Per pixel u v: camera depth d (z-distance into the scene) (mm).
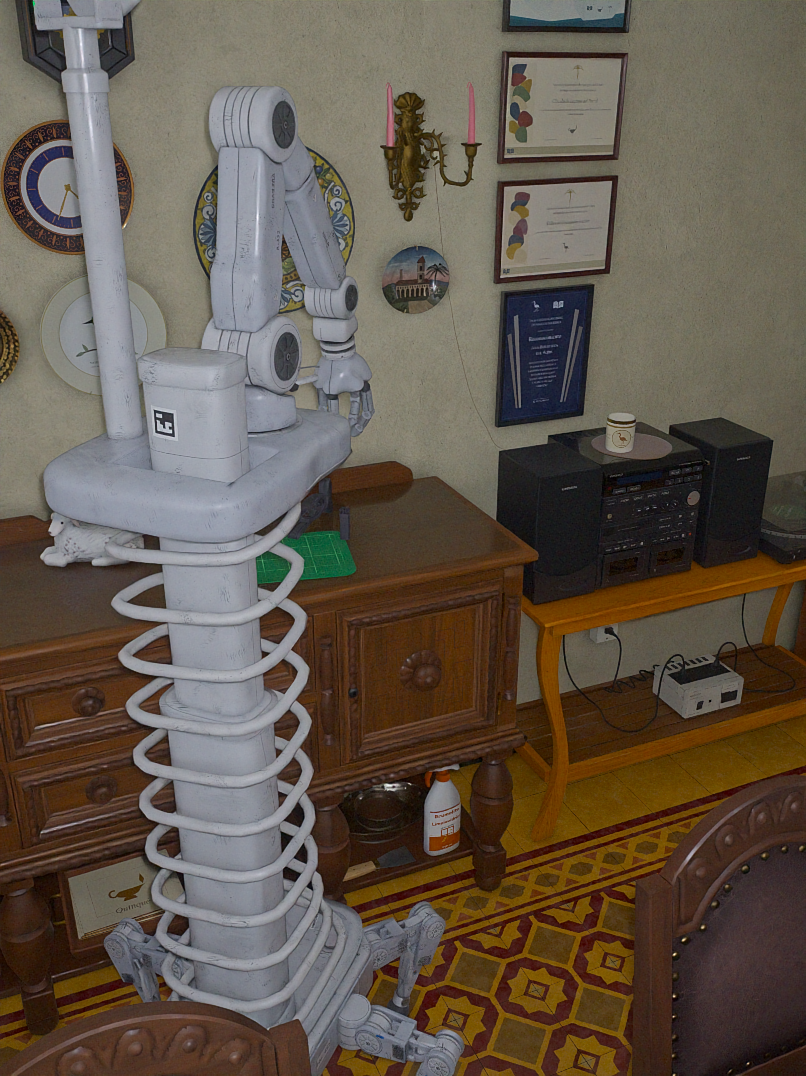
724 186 2636
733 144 2601
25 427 2176
